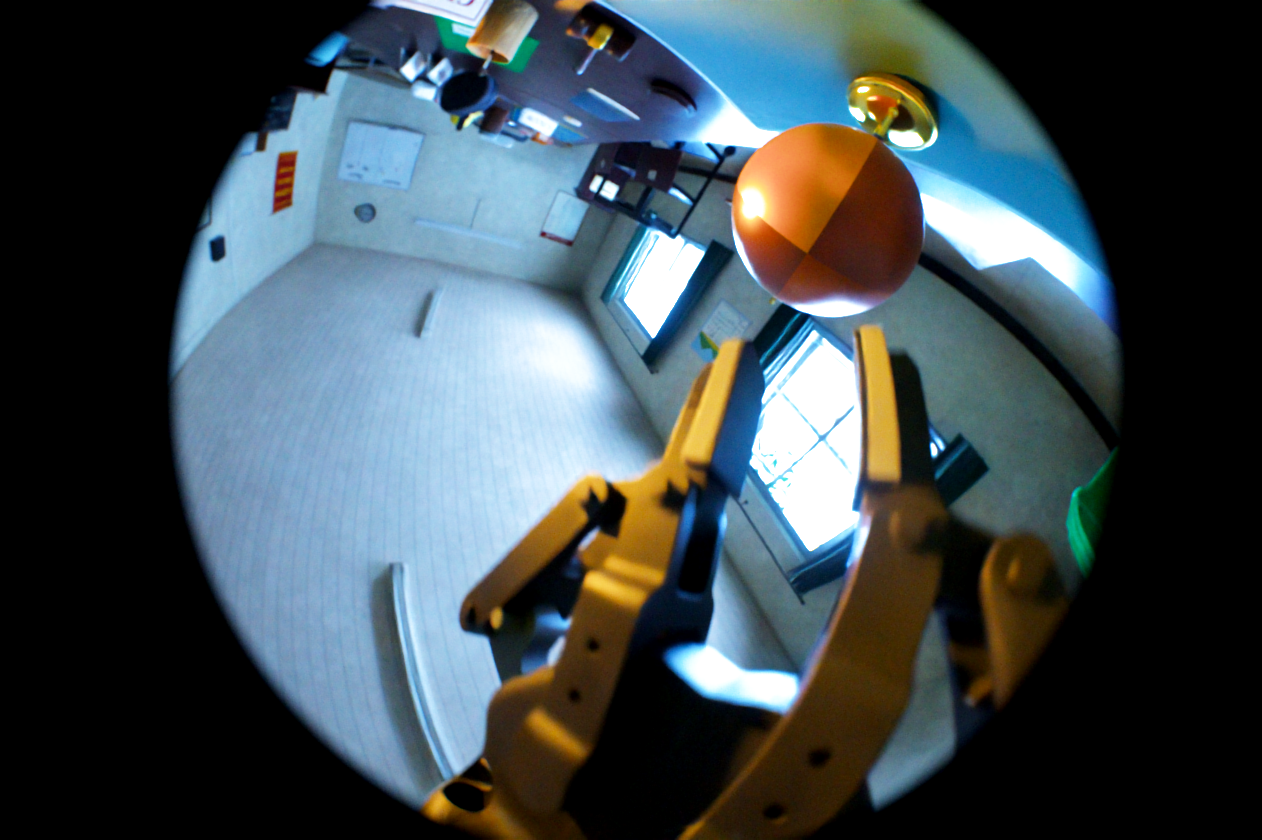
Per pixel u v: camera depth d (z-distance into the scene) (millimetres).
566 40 271
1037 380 731
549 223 4322
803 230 174
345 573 865
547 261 4820
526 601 54
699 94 344
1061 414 582
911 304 1423
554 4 167
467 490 1730
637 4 152
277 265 1614
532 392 2850
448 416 2074
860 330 51
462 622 51
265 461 834
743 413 66
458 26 212
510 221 3998
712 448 53
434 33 227
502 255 4347
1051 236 80
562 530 57
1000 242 341
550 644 53
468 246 3941
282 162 949
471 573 1338
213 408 605
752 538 2265
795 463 2142
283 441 1004
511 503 1851
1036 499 656
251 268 1137
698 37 190
